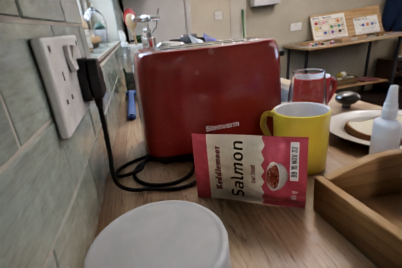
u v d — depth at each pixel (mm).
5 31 201
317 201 344
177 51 446
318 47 3218
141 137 643
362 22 3742
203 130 490
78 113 306
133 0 2673
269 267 282
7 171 170
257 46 477
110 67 804
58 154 254
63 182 257
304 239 313
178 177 457
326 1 3697
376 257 277
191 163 499
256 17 3575
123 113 845
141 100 479
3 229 158
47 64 241
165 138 481
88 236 314
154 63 445
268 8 3572
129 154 560
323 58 3939
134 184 449
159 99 460
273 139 337
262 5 3469
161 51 452
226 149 356
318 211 347
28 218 186
